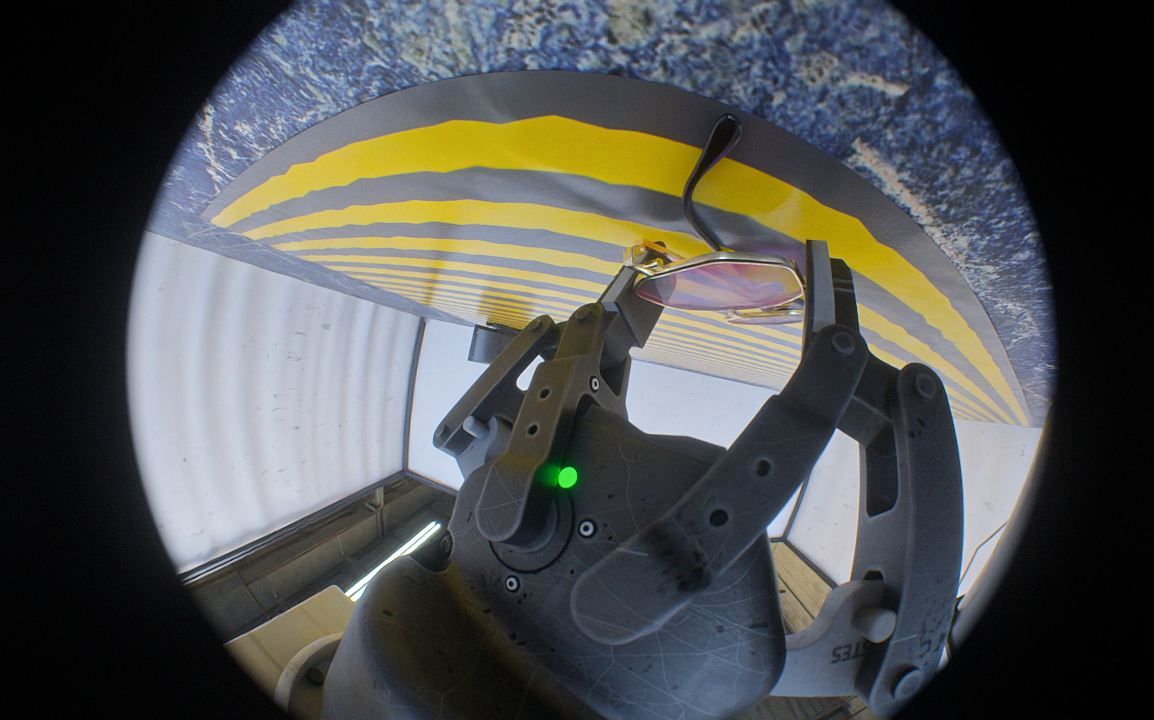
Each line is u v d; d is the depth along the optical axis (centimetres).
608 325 8.1
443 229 12.7
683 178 6.4
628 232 10.4
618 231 10.6
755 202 6.4
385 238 14.4
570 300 25.6
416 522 377.5
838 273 5.1
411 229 12.8
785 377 46.1
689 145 5.1
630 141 5.5
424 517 402.0
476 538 5.0
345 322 60.3
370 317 70.1
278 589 83.3
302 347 45.3
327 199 8.3
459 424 7.8
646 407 97.5
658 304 9.8
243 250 15.2
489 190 8.7
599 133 5.4
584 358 6.6
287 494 37.7
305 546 144.6
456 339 102.4
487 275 21.4
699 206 7.5
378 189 8.2
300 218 9.9
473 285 26.2
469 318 64.9
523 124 5.2
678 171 6.2
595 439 5.4
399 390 93.5
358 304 64.8
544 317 9.2
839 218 5.2
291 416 42.3
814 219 5.8
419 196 9.1
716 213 7.6
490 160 6.9
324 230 12.4
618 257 13.3
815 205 5.3
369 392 76.0
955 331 5.6
